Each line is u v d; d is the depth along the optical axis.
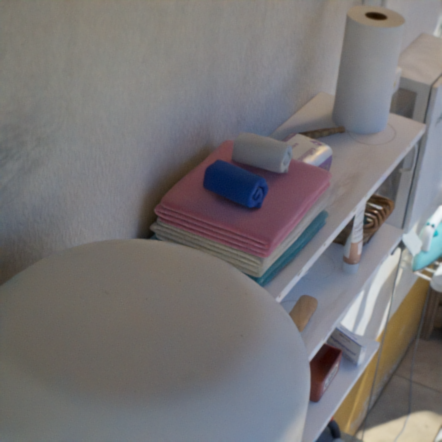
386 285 3.359
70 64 1.224
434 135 2.528
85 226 1.395
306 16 1.877
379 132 1.947
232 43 1.624
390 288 3.438
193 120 1.591
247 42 1.676
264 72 1.786
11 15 1.085
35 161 1.228
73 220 1.360
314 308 1.839
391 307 3.570
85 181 1.354
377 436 3.778
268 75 1.807
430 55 2.550
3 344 1.044
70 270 1.147
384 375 3.922
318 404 2.126
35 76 1.167
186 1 1.435
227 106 1.691
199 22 1.494
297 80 1.948
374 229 2.003
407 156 2.520
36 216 1.272
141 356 1.031
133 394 0.986
